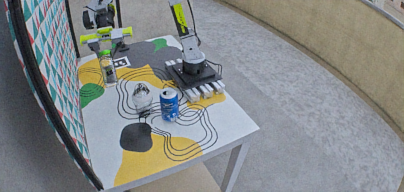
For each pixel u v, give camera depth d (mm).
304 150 1660
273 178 1472
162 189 1163
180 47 1219
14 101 457
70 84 759
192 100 866
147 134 749
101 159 653
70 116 583
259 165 1567
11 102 433
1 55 399
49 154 645
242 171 1529
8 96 419
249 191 1398
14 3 198
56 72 537
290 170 1518
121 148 695
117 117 802
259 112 2006
